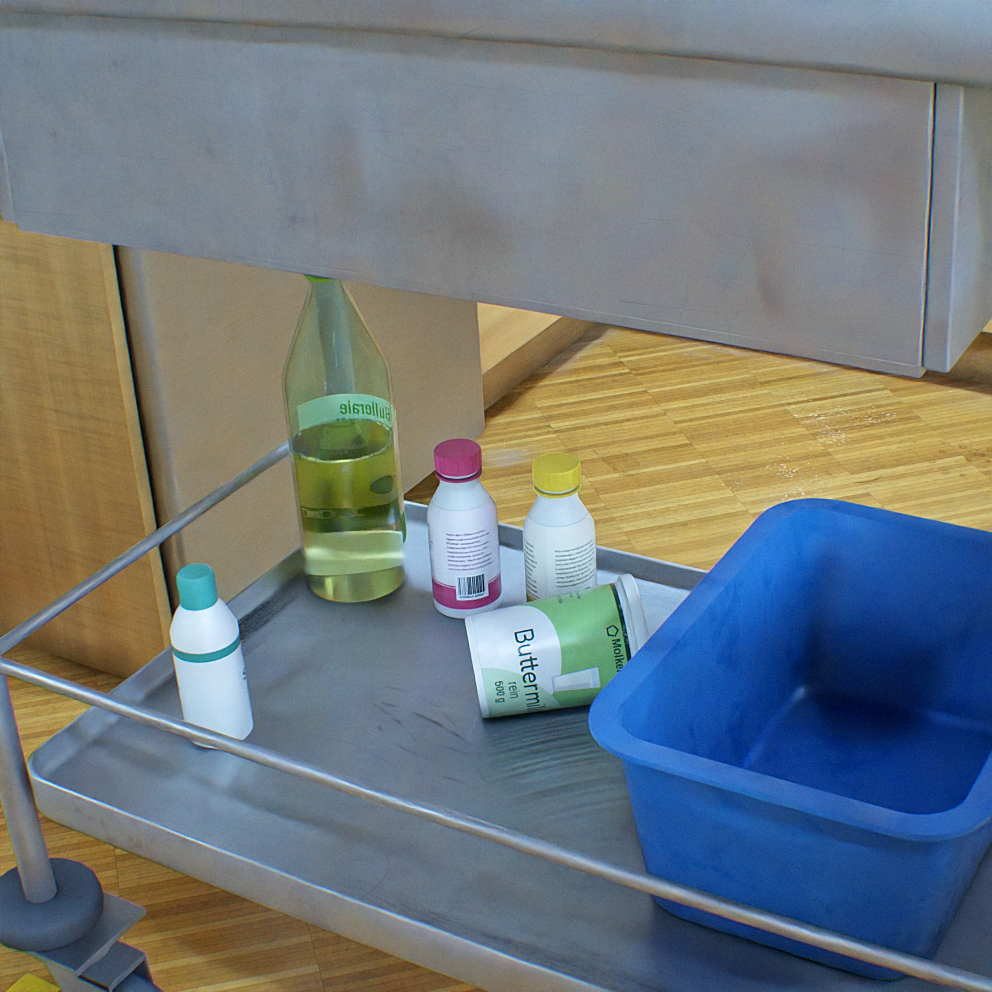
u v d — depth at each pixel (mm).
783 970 987
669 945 1012
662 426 2331
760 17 659
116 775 1192
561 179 752
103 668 1863
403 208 802
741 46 669
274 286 1788
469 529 1312
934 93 649
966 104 647
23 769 1187
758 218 711
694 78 697
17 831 1203
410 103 774
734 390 2422
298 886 1057
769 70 679
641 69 708
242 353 1764
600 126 730
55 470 1757
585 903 1051
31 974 1443
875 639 1198
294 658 1315
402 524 1375
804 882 954
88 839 1608
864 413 2334
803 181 693
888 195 676
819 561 1199
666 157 720
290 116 813
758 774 927
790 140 688
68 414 1708
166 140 860
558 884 1068
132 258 1598
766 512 1186
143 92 853
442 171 782
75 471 1741
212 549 1786
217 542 1791
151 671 1284
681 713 1065
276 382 1826
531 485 2200
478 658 1187
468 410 2194
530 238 774
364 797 996
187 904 1519
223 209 860
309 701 1262
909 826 879
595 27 698
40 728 1775
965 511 2077
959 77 629
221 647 1178
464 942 998
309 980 1426
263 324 1785
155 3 810
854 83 663
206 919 1500
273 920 1496
